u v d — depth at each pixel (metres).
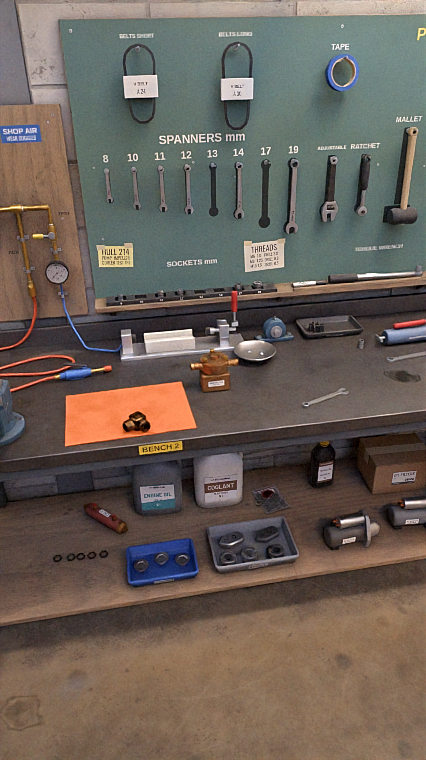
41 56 1.694
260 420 1.653
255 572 2.051
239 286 2.069
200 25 1.708
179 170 1.901
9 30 1.650
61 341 2.105
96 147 1.822
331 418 1.655
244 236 2.051
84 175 1.856
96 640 2.050
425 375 1.860
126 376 1.891
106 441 1.579
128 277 2.051
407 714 1.804
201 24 1.707
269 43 1.763
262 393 1.782
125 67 1.702
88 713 1.825
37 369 1.945
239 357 1.992
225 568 2.020
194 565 2.053
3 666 1.970
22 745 1.745
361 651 1.993
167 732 1.770
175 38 1.713
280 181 1.977
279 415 1.674
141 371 1.919
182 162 1.890
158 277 2.070
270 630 2.071
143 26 1.684
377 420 1.671
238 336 2.110
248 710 1.824
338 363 1.941
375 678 1.908
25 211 1.879
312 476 2.414
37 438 1.597
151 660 1.979
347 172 2.003
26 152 1.794
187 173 1.887
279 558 2.047
